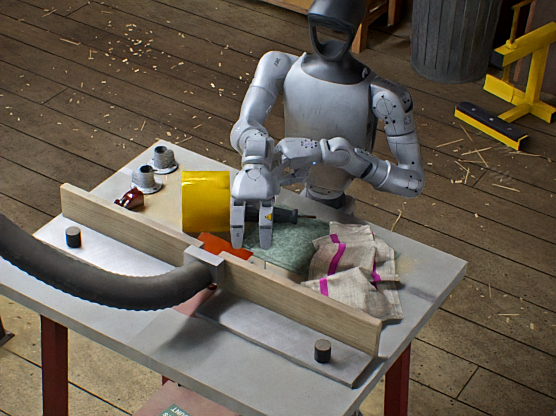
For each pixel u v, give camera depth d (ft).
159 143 9.065
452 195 13.705
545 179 14.040
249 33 16.739
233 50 16.325
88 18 16.904
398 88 8.451
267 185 7.655
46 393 8.479
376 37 16.762
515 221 13.341
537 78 14.927
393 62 16.193
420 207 13.493
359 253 7.904
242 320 7.409
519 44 14.300
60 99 15.101
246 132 8.170
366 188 13.757
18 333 11.546
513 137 14.440
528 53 14.447
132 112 14.941
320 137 8.646
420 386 11.168
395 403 8.630
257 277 7.409
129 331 7.346
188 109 15.018
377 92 8.417
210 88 15.460
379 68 16.044
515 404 11.028
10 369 11.156
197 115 14.911
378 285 7.766
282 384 7.022
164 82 15.536
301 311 7.342
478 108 14.932
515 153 14.471
